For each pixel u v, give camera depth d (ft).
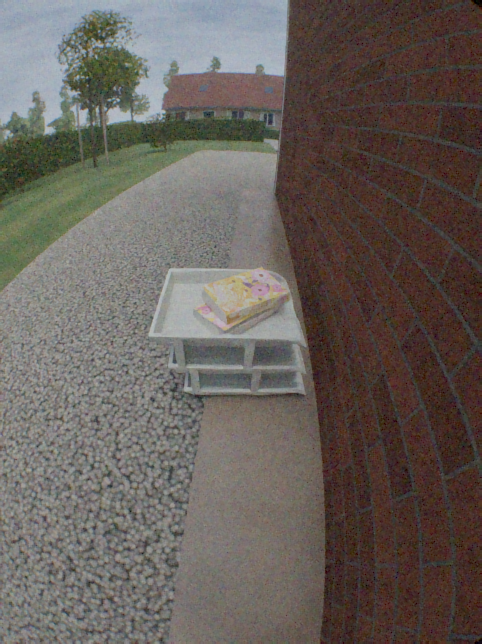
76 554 1.282
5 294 3.763
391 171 1.183
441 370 0.815
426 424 0.847
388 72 0.896
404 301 1.146
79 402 2.383
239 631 0.934
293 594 1.166
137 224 5.872
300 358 2.361
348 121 1.703
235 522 1.645
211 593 1.191
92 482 1.797
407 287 1.120
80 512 1.572
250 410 2.424
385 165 1.241
